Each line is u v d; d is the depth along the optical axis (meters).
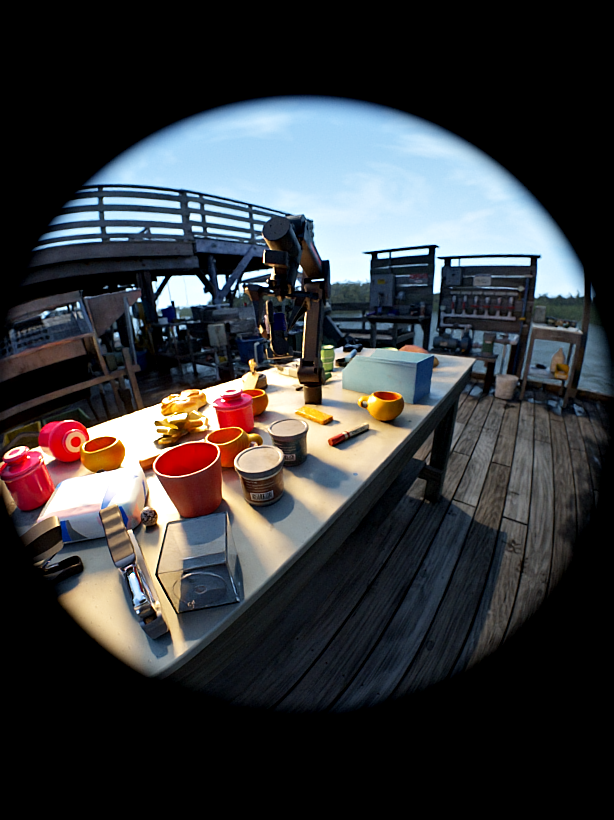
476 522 1.411
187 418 0.734
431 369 0.876
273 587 0.353
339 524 0.469
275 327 0.553
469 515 1.464
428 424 0.812
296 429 0.551
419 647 0.920
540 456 1.906
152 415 0.863
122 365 2.269
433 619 1.018
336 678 0.807
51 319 1.897
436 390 0.927
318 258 0.761
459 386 1.111
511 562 1.148
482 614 0.949
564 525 1.276
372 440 0.637
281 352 0.544
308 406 0.858
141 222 4.510
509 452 2.001
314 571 0.436
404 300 3.971
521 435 2.220
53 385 1.988
